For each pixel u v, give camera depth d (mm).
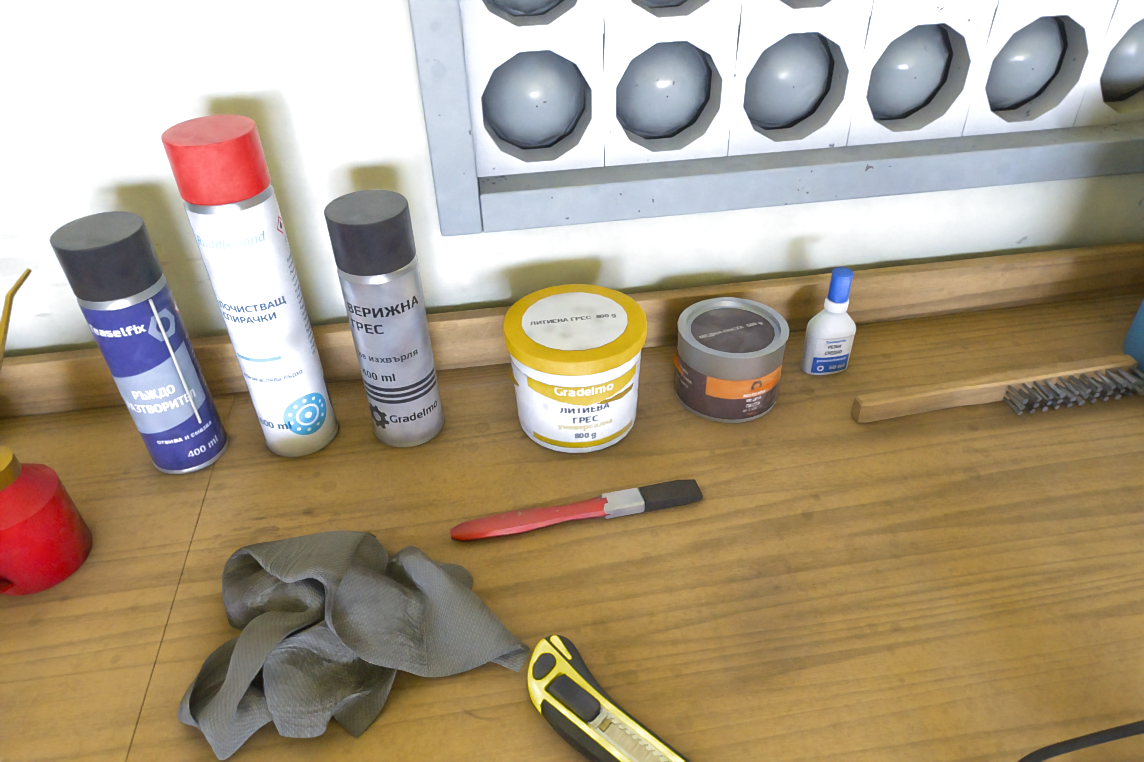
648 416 761
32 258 724
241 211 585
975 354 828
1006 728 508
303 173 715
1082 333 853
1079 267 875
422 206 751
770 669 545
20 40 619
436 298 813
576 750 504
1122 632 562
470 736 512
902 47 776
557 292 737
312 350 690
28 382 761
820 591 596
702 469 702
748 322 755
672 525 651
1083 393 752
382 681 540
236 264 606
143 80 649
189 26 631
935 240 865
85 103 653
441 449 731
